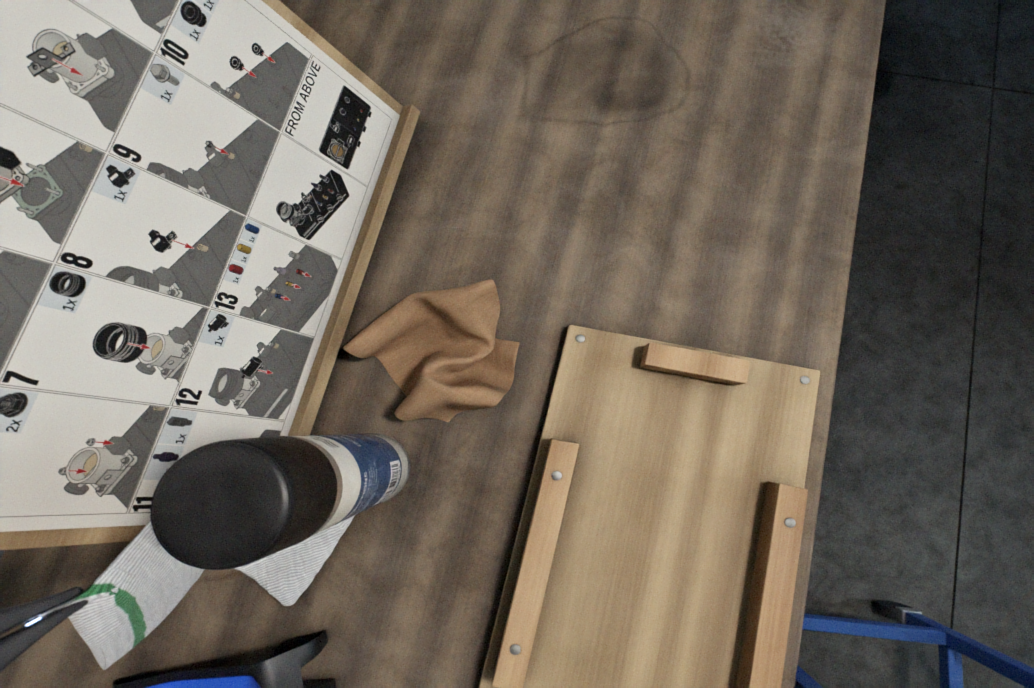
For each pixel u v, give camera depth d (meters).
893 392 1.308
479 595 0.414
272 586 0.400
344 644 0.408
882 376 1.317
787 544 0.387
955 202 1.416
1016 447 1.273
